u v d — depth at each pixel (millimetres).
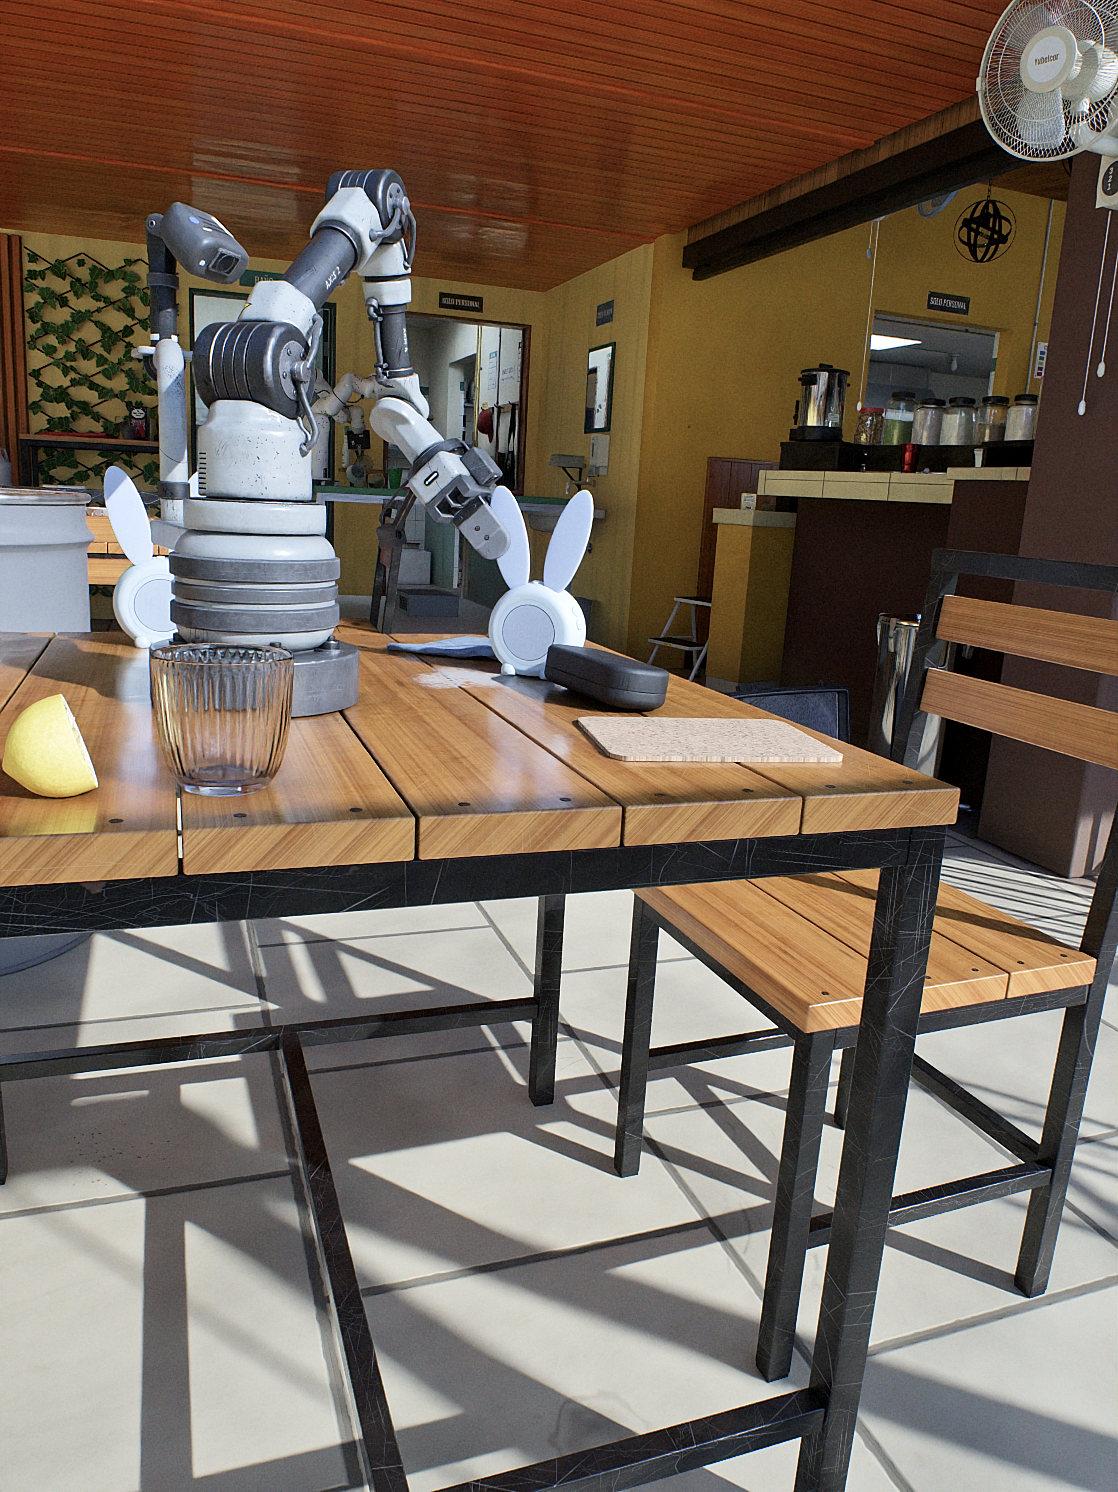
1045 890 2692
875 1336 1189
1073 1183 1488
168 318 1157
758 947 1133
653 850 691
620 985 2034
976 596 3380
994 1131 1306
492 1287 1234
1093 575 1193
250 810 618
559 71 3398
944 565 1414
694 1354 1151
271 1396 1064
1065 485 2750
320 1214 1087
